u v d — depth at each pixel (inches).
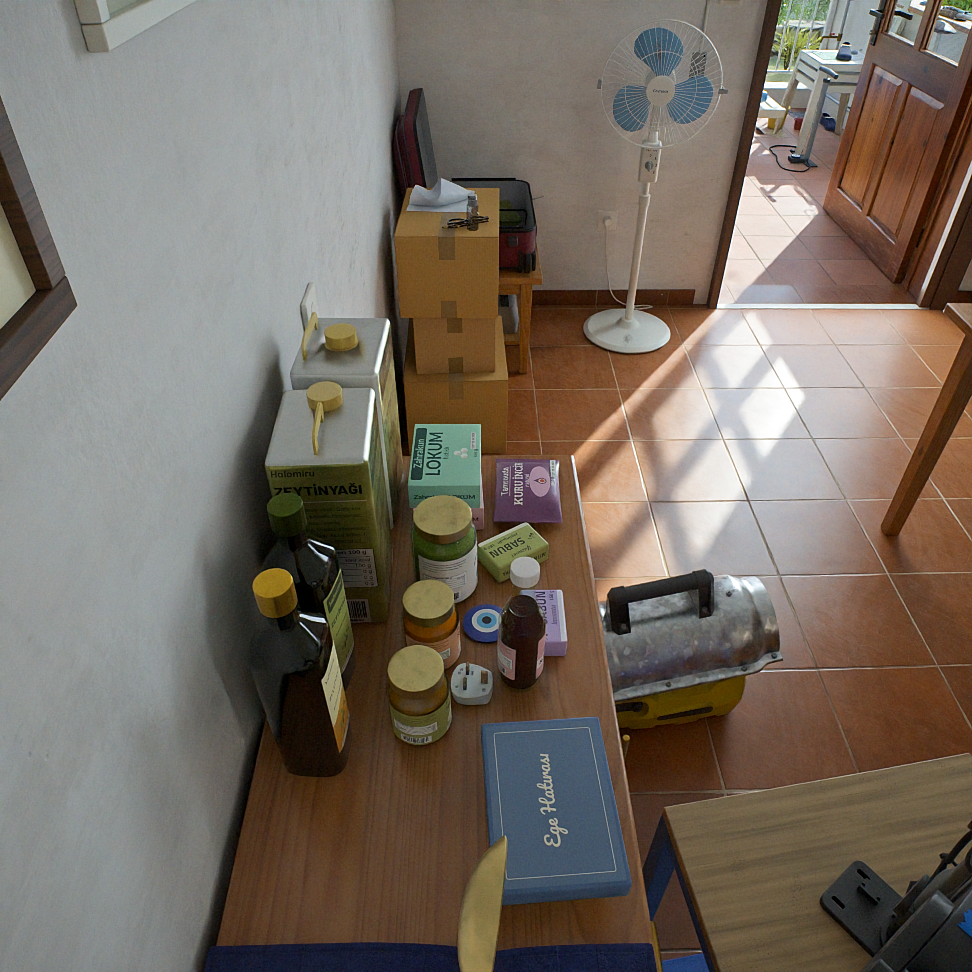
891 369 120.98
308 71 49.13
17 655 17.30
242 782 33.99
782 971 30.34
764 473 101.20
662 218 126.74
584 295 135.51
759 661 65.69
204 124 29.87
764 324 131.82
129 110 23.21
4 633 16.82
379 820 31.87
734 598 65.56
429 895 29.58
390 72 99.47
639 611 66.16
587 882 27.17
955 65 123.06
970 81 120.03
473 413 99.87
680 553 90.01
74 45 19.86
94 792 20.70
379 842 31.16
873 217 151.47
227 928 28.59
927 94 131.86
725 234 126.69
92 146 20.92
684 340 127.52
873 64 149.02
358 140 70.97
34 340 17.06
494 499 47.22
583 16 106.81
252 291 36.49
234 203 33.72
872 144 150.23
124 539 22.84
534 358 123.04
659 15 106.82
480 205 91.57
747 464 102.63
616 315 131.06
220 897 30.70
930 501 96.98
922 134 133.01
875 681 76.31
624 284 134.63
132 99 23.41
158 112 25.41
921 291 135.54
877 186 149.16
